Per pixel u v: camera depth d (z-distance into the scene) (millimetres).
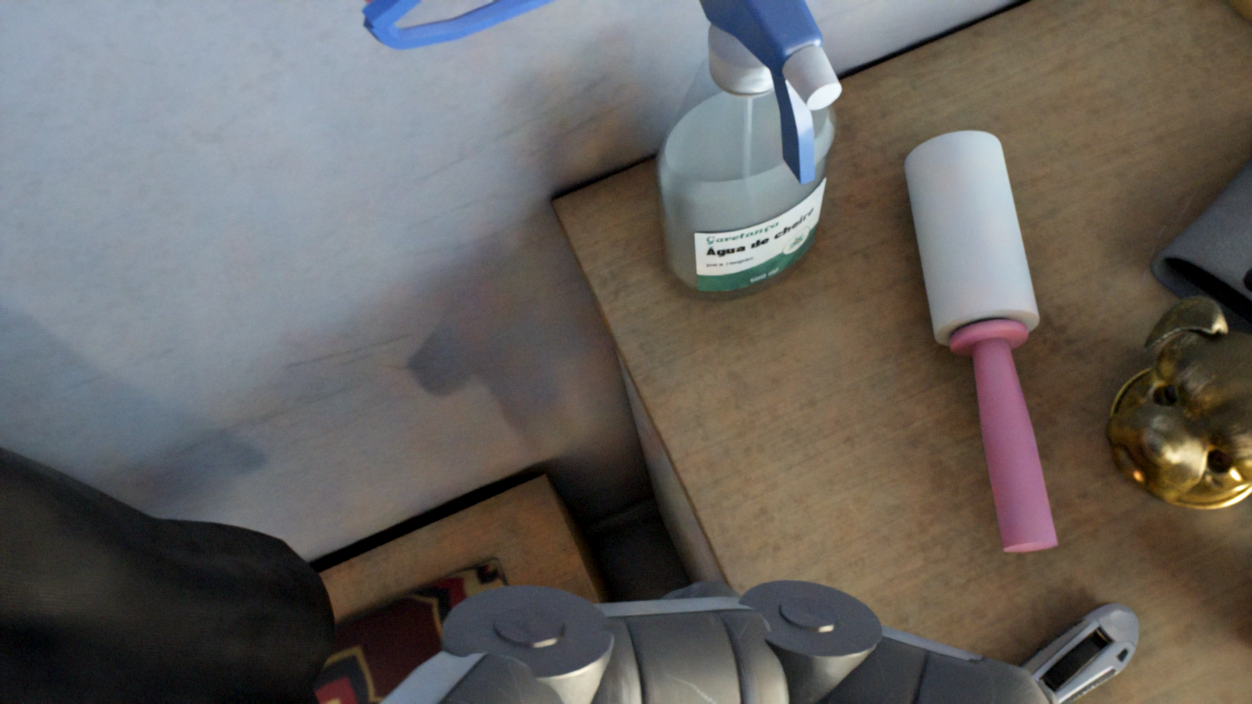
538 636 137
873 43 609
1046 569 506
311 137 482
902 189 588
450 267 635
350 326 648
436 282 644
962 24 631
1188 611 494
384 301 638
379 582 994
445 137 522
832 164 598
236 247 531
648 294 577
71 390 583
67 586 455
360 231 563
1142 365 540
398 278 622
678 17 515
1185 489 474
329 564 1045
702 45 543
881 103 610
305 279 582
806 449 538
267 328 611
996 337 516
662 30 519
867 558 515
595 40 504
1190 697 480
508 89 510
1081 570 505
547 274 694
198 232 508
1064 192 580
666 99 573
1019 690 140
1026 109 601
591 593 974
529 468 1038
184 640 535
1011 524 483
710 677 140
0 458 407
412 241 593
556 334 784
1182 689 482
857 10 573
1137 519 511
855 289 568
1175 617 493
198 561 562
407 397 774
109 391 600
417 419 817
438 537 1006
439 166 541
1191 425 471
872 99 612
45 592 445
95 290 515
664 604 152
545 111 537
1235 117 588
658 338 567
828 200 590
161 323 562
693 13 517
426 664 131
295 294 591
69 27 377
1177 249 539
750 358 559
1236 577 498
